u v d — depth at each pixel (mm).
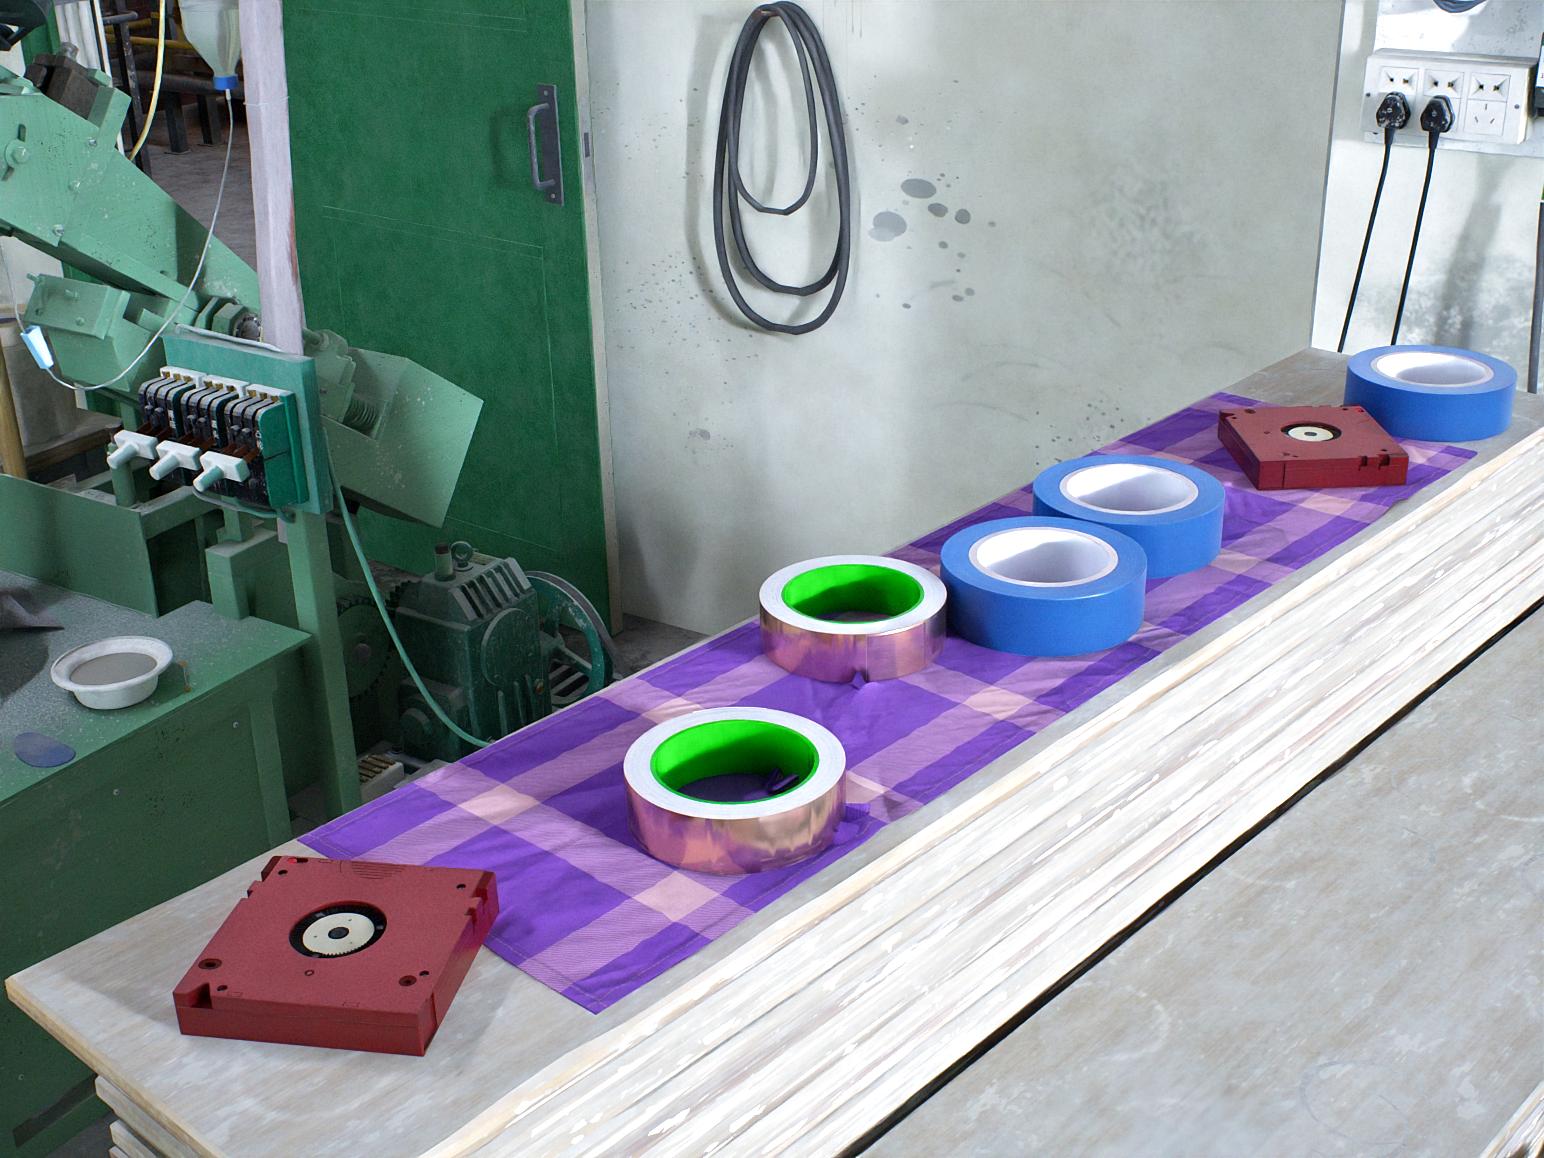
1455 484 1287
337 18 3745
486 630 2911
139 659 2478
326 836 911
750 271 3511
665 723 942
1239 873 1132
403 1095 740
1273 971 1044
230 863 2580
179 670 2518
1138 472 1228
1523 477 1373
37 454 3002
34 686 2484
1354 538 1208
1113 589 1058
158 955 828
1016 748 975
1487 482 1326
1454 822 1178
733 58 3330
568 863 885
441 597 2898
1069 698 1020
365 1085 746
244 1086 747
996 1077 969
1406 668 1304
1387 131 2259
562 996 795
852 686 1032
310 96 3875
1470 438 1355
